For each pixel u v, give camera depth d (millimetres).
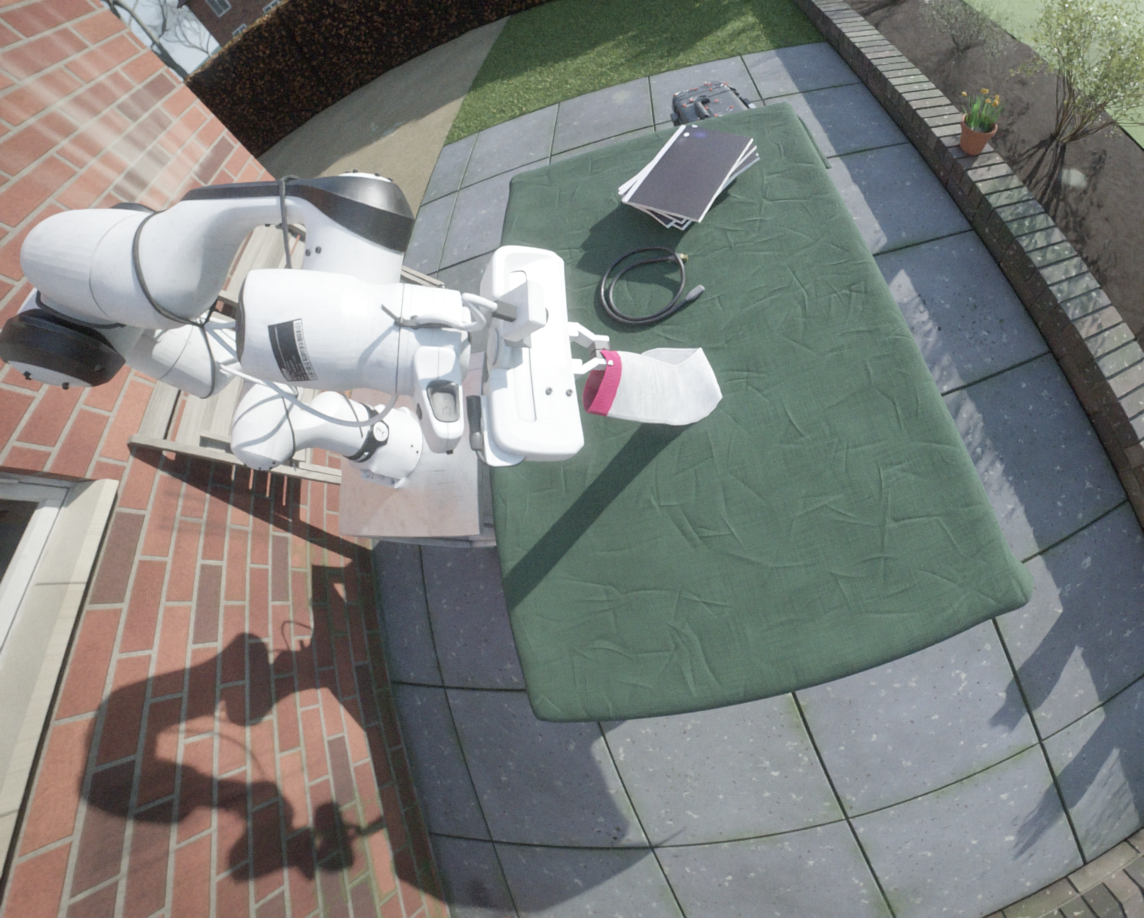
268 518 585
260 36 1919
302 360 160
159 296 116
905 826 598
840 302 684
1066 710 760
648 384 463
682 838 566
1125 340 1214
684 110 1469
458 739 644
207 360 234
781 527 506
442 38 3256
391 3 2658
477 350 1413
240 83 2044
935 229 1688
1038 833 523
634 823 581
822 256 732
